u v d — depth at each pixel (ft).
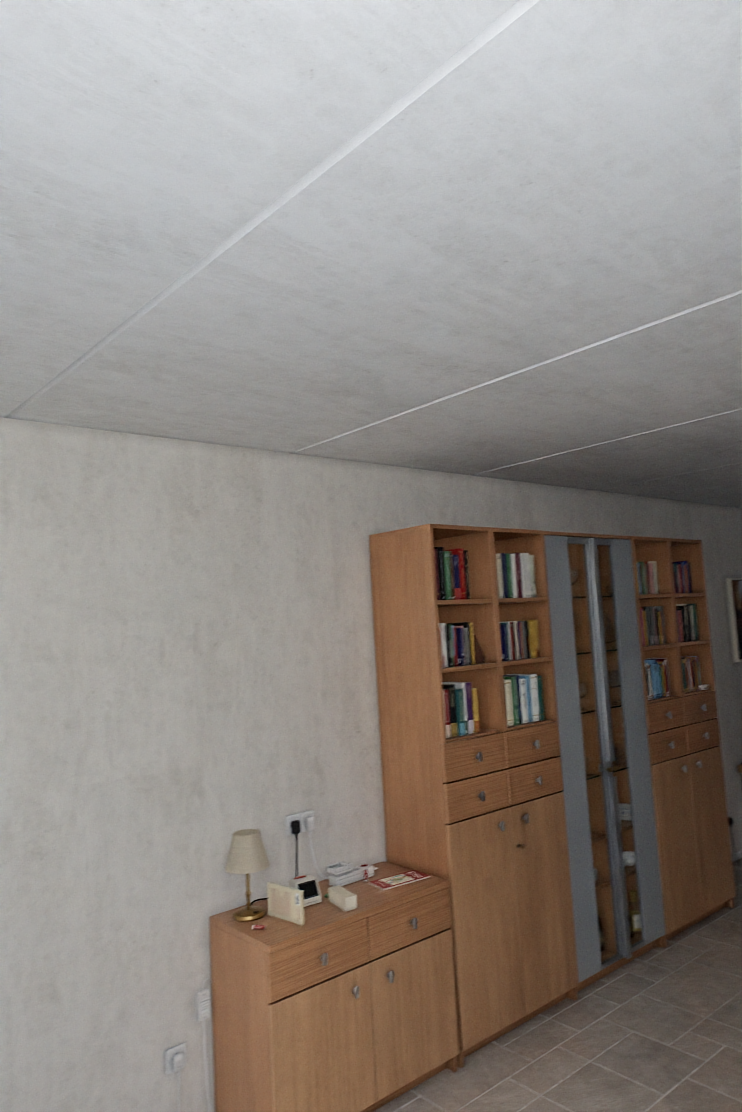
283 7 3.333
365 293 6.189
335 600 11.874
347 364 7.829
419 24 3.466
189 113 3.965
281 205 4.857
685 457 13.610
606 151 4.486
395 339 7.218
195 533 10.461
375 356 7.642
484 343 7.452
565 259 5.799
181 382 8.109
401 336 7.151
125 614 9.722
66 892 8.948
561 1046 11.161
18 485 9.059
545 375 8.544
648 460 13.691
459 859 11.044
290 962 9.120
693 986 12.728
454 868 10.964
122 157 4.295
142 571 9.923
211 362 7.562
